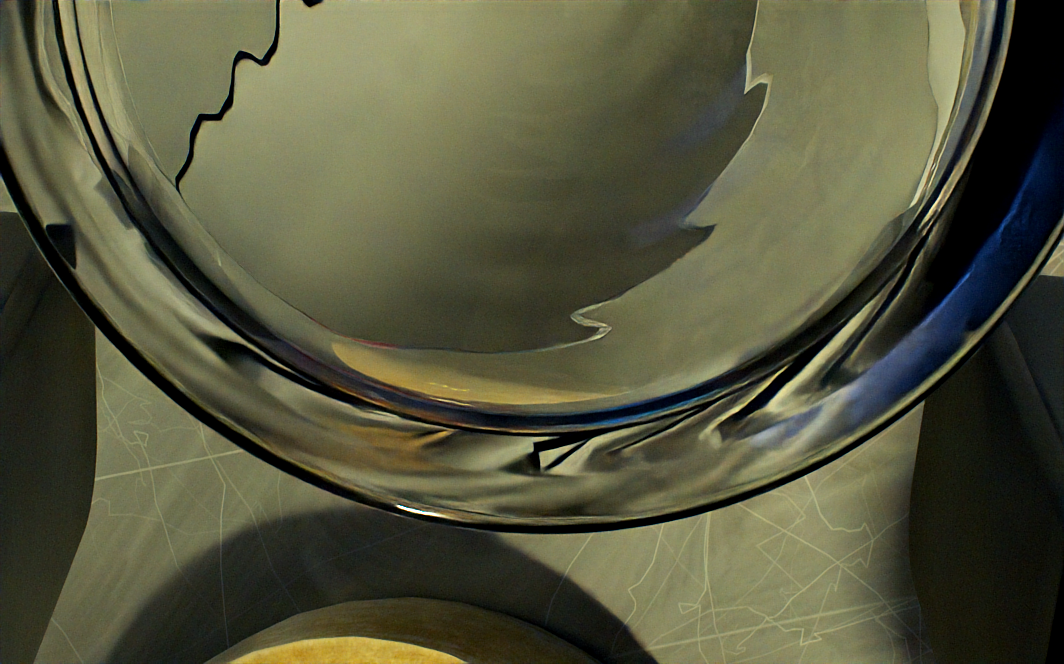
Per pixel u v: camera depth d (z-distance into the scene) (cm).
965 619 13.5
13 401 12.6
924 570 14.8
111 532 46.2
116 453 45.8
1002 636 12.6
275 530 44.8
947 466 14.3
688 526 41.5
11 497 12.8
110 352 45.4
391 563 43.9
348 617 42.3
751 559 41.1
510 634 41.8
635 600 42.1
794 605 41.0
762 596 41.2
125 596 46.4
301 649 41.9
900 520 40.0
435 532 43.5
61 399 14.0
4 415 12.4
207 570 45.5
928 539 14.8
